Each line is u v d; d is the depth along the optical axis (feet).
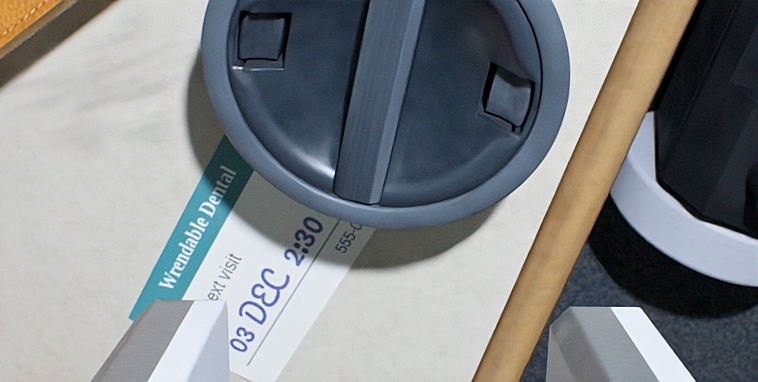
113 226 1.215
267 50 0.992
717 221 3.238
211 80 0.986
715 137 3.065
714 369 4.314
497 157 0.997
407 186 1.028
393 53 0.955
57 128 1.156
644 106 1.070
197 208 1.185
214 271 1.227
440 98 1.008
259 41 0.985
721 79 3.015
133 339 0.352
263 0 0.945
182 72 1.105
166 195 1.186
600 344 0.361
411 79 1.005
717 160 3.075
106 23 1.085
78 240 1.231
